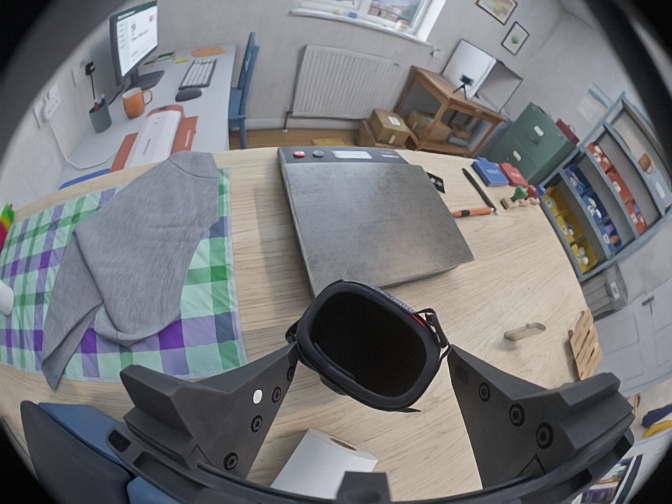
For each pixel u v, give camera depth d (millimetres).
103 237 205
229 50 955
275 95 1521
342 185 301
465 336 296
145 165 291
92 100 445
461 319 308
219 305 235
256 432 74
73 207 214
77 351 143
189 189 290
